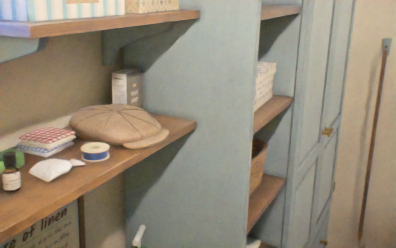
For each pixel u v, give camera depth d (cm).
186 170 133.7
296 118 158.5
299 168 174.4
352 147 277.8
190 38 122.9
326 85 197.2
